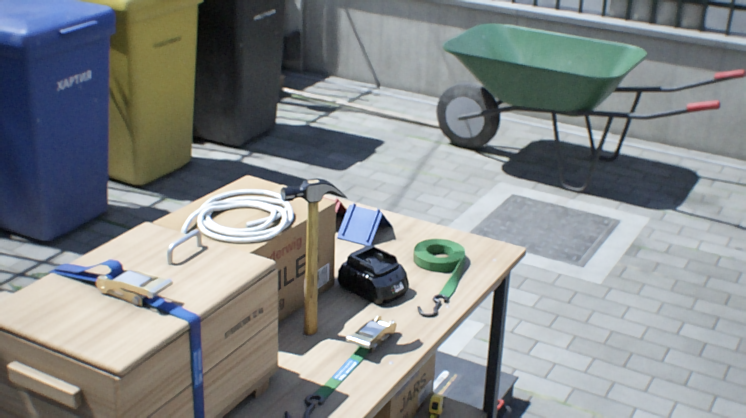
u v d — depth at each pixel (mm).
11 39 3537
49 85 3687
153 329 1539
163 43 4287
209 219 1990
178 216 2022
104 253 1760
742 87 4879
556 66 4909
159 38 4255
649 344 3426
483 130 4936
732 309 3660
